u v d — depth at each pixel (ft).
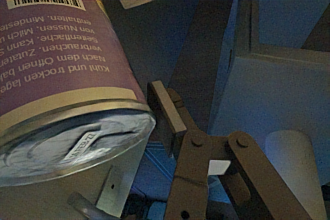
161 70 1.952
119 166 1.360
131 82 0.295
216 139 0.297
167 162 9.160
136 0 0.640
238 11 1.484
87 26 0.291
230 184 0.301
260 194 0.230
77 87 0.229
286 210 0.220
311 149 1.383
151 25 1.838
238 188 0.297
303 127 1.390
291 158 1.323
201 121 5.979
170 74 2.116
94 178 1.170
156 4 1.944
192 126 0.310
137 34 1.637
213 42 3.855
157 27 1.934
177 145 0.294
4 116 0.211
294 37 2.559
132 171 1.476
